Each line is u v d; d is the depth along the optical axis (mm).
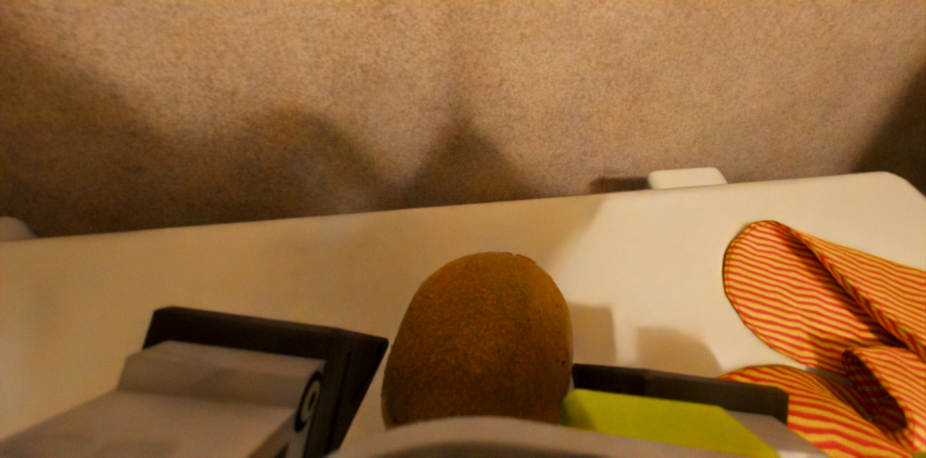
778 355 154
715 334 158
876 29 316
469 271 119
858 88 350
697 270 179
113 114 249
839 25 308
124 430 50
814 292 173
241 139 274
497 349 104
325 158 295
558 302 123
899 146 406
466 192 338
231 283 156
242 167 287
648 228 193
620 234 189
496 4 252
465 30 258
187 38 232
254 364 64
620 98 311
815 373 150
